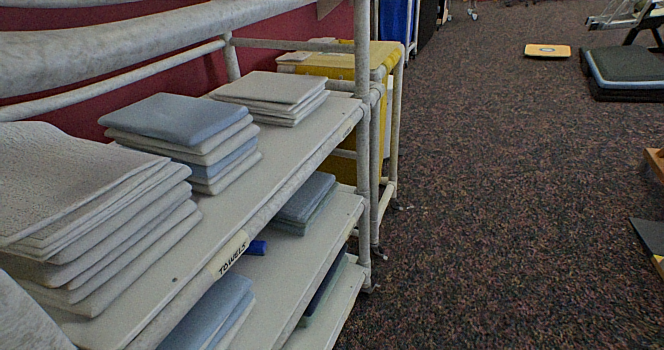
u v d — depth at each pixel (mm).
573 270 1644
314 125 898
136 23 368
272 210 667
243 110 682
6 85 285
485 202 2083
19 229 411
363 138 1112
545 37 5065
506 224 1919
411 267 1704
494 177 2288
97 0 772
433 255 1760
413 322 1463
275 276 949
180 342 687
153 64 927
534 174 2292
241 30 1325
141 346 447
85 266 430
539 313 1470
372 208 1602
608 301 1515
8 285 318
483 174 2322
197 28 427
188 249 549
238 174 700
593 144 2561
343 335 1432
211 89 1236
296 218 1016
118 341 427
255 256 1014
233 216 610
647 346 1384
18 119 705
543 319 1448
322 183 1147
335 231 1081
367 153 1148
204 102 714
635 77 3034
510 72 3934
